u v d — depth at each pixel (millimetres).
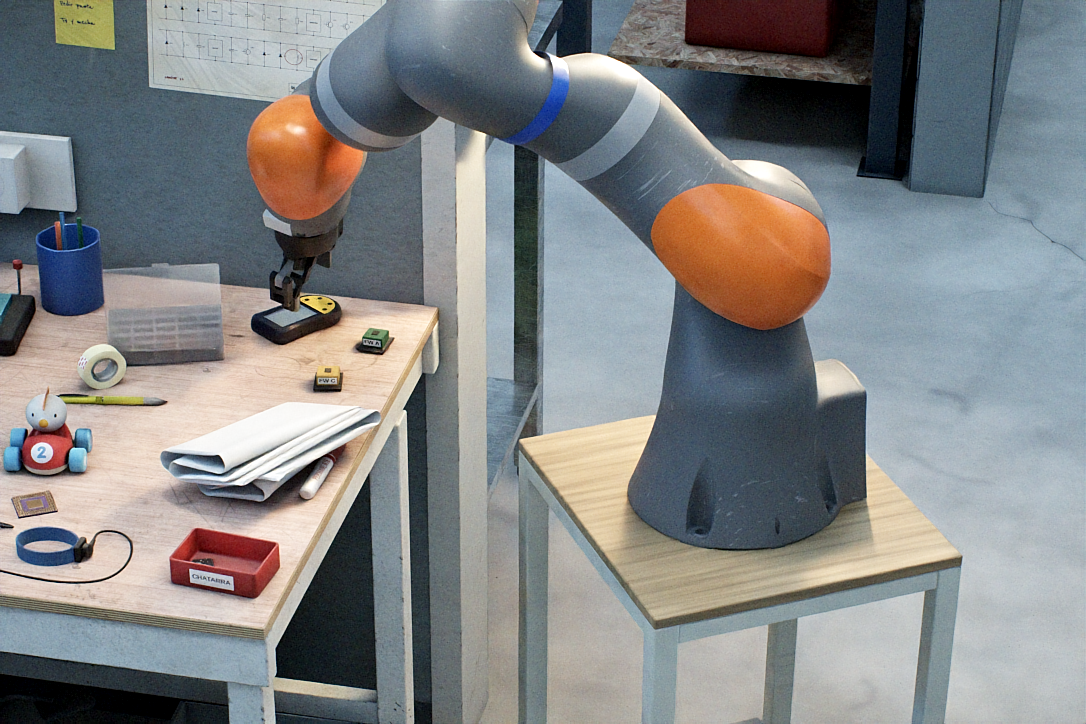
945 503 4646
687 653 4275
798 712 4145
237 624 3026
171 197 3648
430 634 3933
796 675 4226
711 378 3180
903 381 4997
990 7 5420
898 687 4200
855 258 5407
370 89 3060
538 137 2982
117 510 3221
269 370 3503
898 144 5702
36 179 3662
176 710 3820
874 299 5263
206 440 3242
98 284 3623
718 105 6020
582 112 2972
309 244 3404
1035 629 4331
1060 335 5146
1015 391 4968
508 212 5570
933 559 3215
